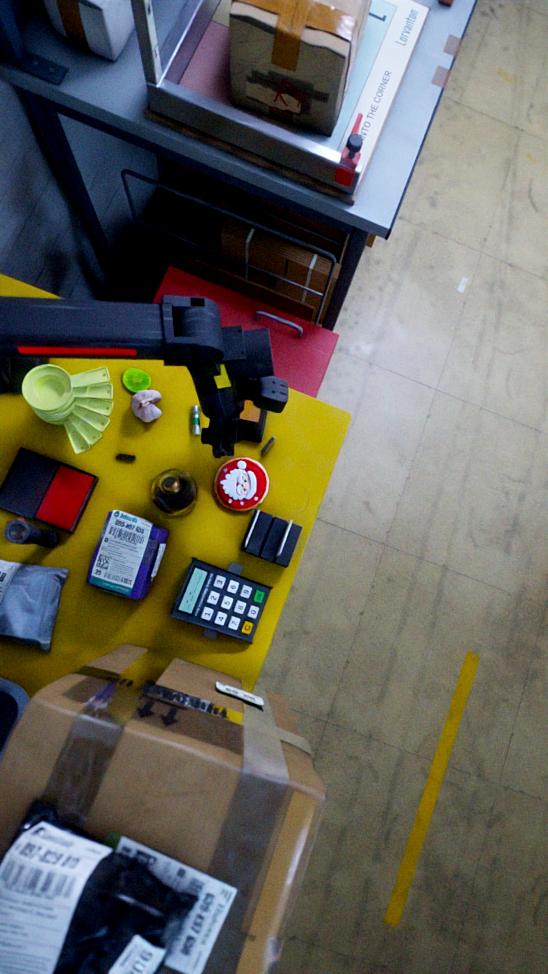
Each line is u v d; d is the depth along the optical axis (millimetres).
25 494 857
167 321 557
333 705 1576
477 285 1875
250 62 791
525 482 1771
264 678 1566
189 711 541
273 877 435
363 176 884
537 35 2097
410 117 928
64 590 843
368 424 1738
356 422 1734
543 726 1641
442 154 1950
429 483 1729
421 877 1526
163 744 444
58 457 876
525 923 1539
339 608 1626
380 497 1702
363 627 1626
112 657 679
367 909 1495
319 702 1573
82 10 804
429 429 1761
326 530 1662
